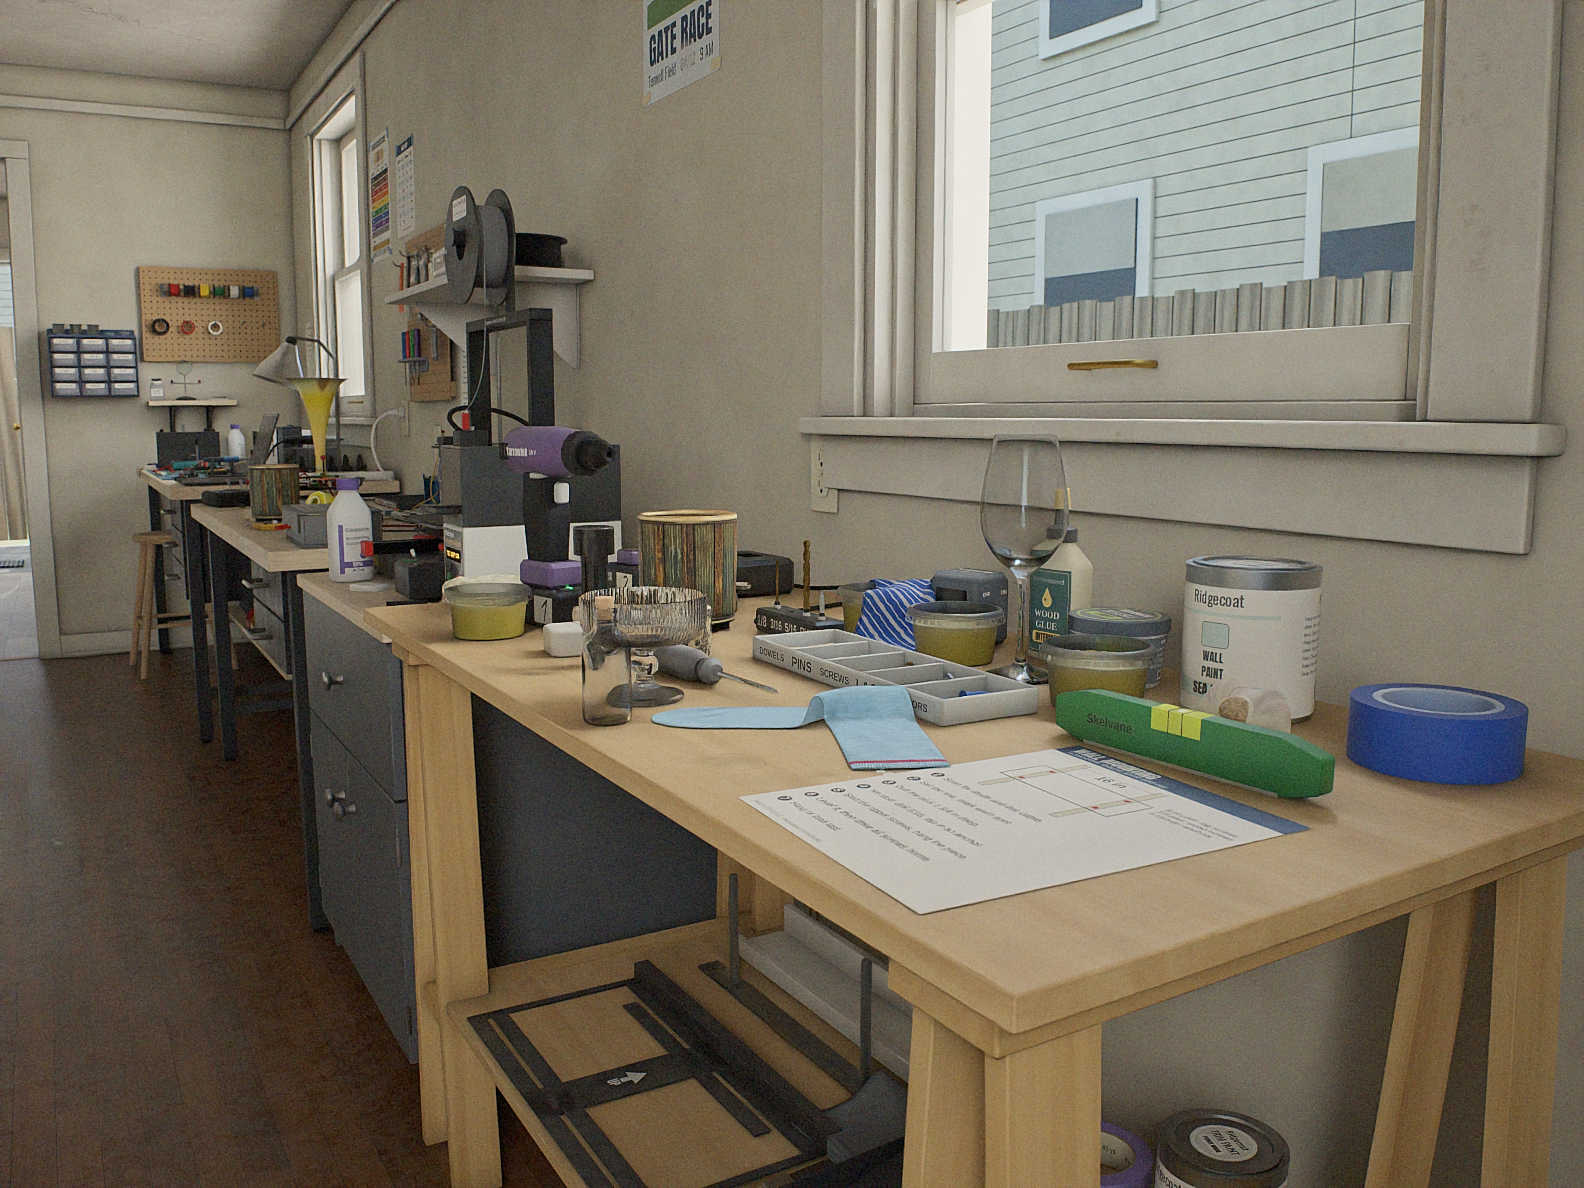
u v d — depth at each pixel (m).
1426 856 0.688
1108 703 0.915
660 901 1.965
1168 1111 1.335
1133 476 1.299
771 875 0.702
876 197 1.681
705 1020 1.470
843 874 0.668
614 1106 1.325
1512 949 0.835
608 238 2.460
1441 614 1.029
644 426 2.375
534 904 1.855
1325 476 1.100
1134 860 0.686
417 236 3.594
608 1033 1.486
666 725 0.991
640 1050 1.446
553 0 2.628
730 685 1.139
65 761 3.607
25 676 4.799
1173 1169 1.019
